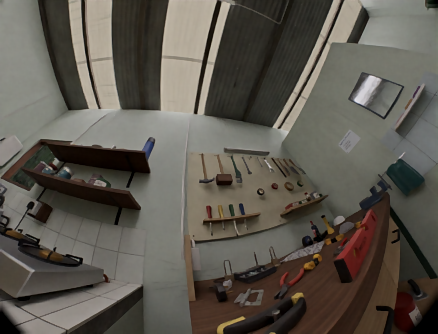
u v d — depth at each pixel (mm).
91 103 1324
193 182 816
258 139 1619
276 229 649
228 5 752
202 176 878
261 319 62
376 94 398
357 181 603
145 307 194
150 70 1259
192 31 982
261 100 1827
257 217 691
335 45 634
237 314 96
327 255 210
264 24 928
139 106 1619
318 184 1027
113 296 119
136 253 380
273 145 1594
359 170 598
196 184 809
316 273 148
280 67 1393
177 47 1106
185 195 740
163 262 395
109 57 947
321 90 982
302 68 1378
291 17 798
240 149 1226
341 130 796
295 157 1425
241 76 1500
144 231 483
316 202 800
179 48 1126
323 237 452
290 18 814
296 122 1423
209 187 814
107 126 1090
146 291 256
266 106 1920
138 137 1077
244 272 321
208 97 1715
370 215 176
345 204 671
